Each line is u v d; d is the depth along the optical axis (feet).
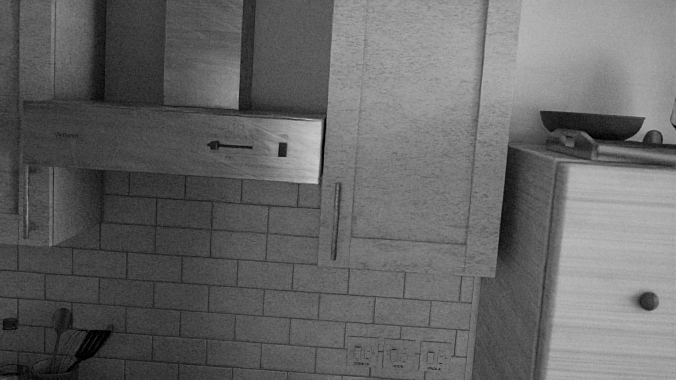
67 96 5.196
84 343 5.758
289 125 4.439
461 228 4.991
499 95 4.831
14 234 5.056
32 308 6.247
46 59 4.878
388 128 4.908
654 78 5.847
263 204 6.071
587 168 3.916
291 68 5.914
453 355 6.212
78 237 6.149
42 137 4.490
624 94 5.872
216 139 4.463
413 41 4.822
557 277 4.003
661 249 3.963
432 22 4.801
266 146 4.461
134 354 6.282
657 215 3.937
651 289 3.996
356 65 4.829
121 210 6.105
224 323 6.220
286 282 6.154
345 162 4.922
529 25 5.815
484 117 4.854
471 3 4.777
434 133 4.904
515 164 5.061
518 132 5.938
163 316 6.226
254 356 6.254
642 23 5.789
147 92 5.973
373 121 4.904
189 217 6.099
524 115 5.917
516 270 4.829
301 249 6.113
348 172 4.931
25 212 4.884
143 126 4.464
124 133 4.473
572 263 3.987
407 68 4.848
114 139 4.480
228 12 5.219
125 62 5.943
